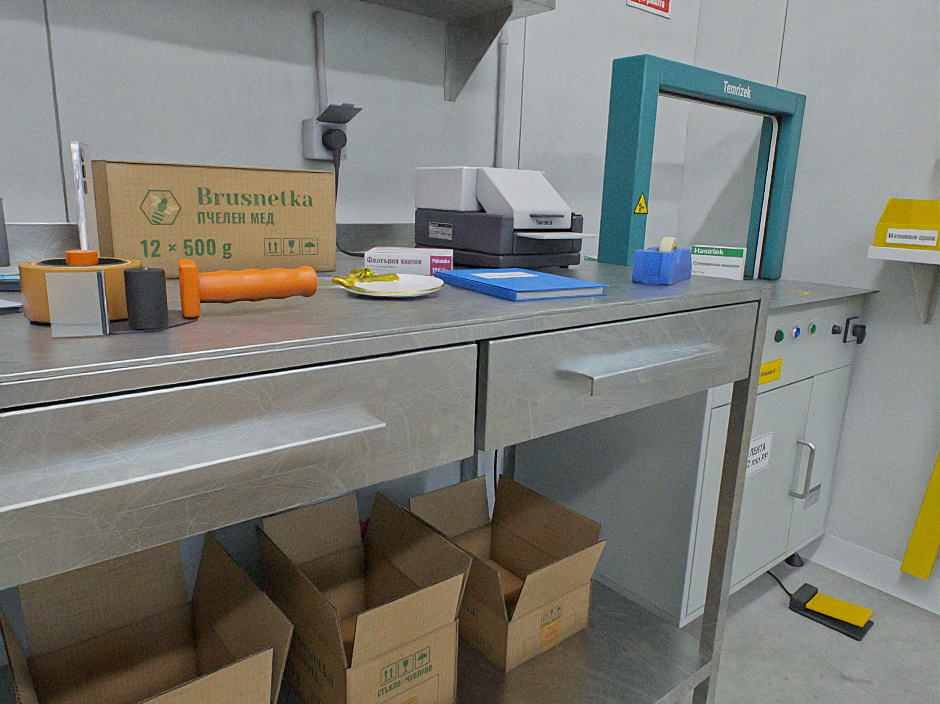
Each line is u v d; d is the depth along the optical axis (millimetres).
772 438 1544
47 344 518
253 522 1400
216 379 530
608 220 1462
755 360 1089
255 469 524
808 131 1806
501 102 1569
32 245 1039
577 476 1624
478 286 875
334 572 1244
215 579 1032
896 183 1661
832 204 1782
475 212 1191
